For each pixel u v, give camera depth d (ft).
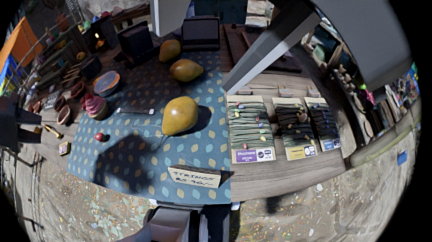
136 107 1.025
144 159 0.800
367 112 2.828
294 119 0.828
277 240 2.055
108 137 0.885
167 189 0.701
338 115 3.855
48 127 0.903
